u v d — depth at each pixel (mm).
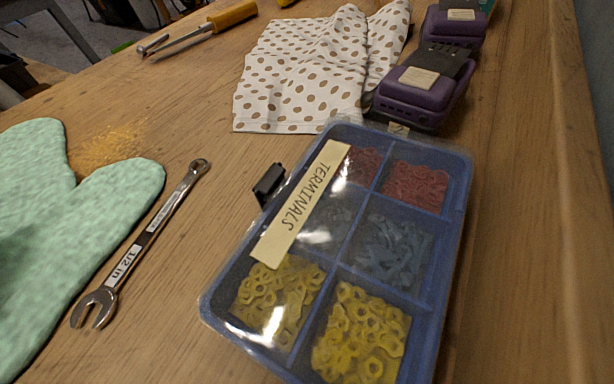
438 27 295
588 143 123
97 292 181
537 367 85
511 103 225
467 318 148
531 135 159
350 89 271
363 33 406
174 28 504
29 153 283
